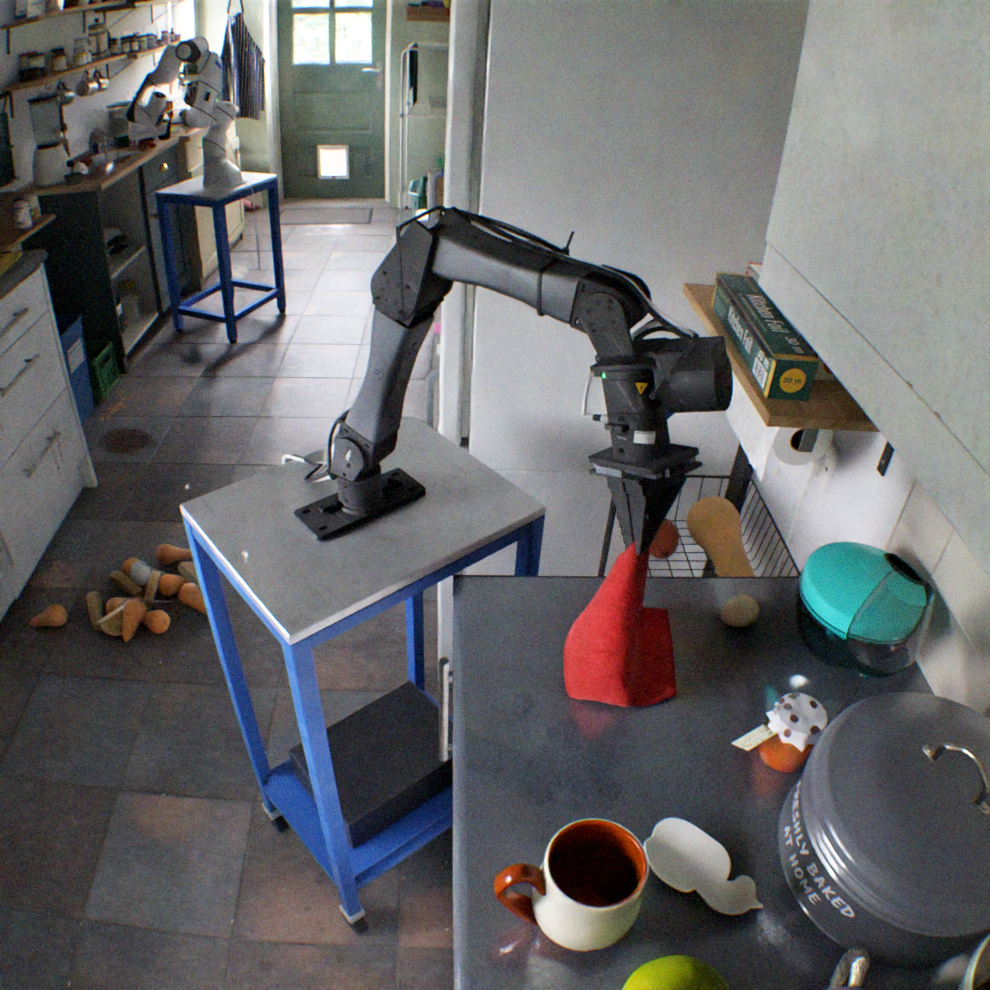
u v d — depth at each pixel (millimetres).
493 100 1132
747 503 1644
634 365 770
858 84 535
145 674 1972
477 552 1094
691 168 1210
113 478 2678
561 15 1055
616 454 815
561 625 989
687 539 1699
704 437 1537
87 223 2883
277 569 1004
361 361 3518
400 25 4824
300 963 1397
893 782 647
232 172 3309
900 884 578
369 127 5461
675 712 883
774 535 1496
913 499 998
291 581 988
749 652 966
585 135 1172
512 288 778
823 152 607
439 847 1649
